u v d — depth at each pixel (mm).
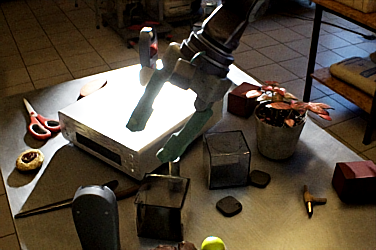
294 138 874
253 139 970
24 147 935
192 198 808
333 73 2739
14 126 1006
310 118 2751
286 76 3246
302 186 837
